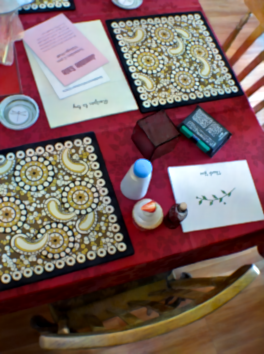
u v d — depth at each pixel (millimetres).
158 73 1146
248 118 1146
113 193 975
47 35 1128
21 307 990
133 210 933
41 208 929
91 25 1174
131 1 1238
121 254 920
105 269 904
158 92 1119
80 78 1090
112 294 1164
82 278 887
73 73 1090
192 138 1068
